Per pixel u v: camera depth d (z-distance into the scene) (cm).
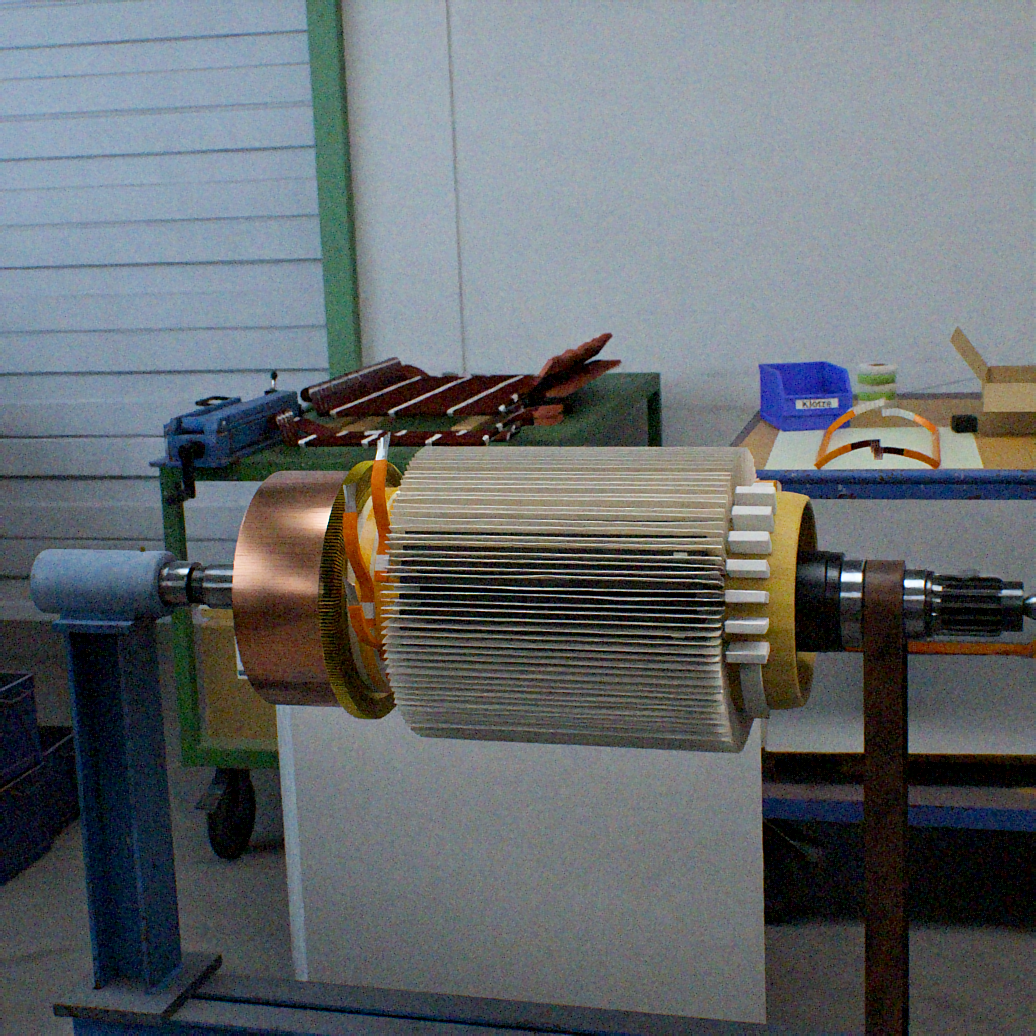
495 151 519.5
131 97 543.5
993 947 342.3
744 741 228.6
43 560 250.6
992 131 485.5
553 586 215.0
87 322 561.2
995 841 394.8
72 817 430.0
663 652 212.1
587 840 289.6
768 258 506.3
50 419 570.8
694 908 295.2
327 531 226.0
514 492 221.7
